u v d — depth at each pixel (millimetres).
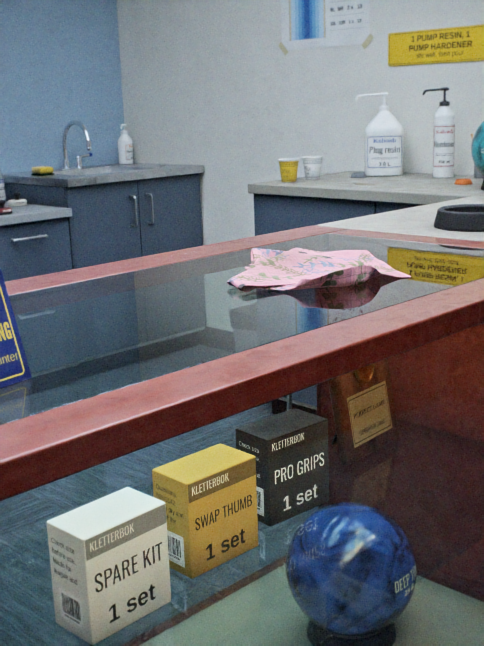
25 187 3968
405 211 1900
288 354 866
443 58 3245
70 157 4429
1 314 807
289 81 3787
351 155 3629
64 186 3744
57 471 663
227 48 4006
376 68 3463
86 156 4391
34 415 719
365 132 3321
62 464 665
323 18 3595
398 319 986
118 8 4487
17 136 4207
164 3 4242
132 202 4002
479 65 3155
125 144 4477
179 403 741
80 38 4371
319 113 3705
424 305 1047
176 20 4206
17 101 4181
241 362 845
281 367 827
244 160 4065
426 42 3282
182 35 4196
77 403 745
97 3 4411
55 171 4205
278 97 3848
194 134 4268
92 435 681
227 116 4088
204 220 4334
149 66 4405
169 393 762
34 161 4290
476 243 1465
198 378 801
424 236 1556
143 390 773
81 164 4367
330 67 3620
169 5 4220
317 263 1259
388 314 1010
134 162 4631
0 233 3538
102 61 4480
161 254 1466
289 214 3134
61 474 666
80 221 3821
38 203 3918
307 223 3082
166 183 4125
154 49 4354
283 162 3178
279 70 3814
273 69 3837
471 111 3211
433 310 1022
